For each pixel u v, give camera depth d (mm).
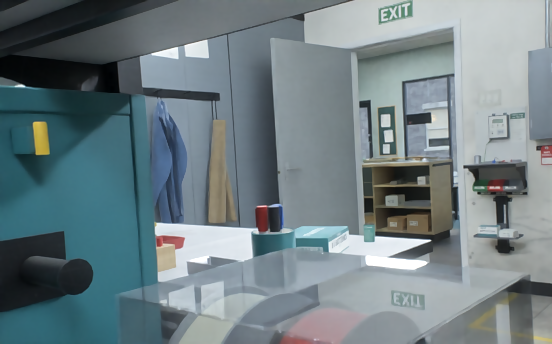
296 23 5115
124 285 755
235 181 4458
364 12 4796
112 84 985
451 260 5368
